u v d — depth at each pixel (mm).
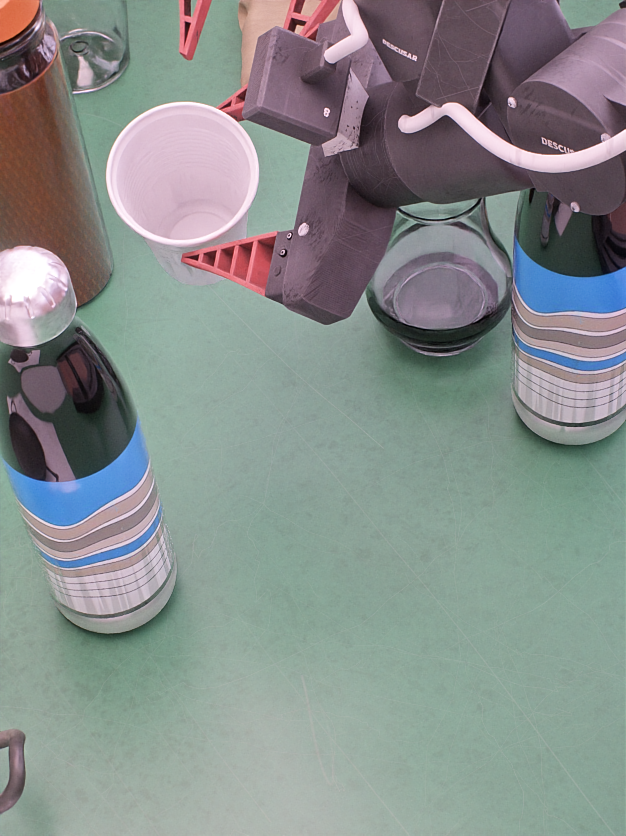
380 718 962
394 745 953
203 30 1279
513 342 1011
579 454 1050
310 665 984
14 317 801
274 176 1193
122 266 1158
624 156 634
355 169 763
